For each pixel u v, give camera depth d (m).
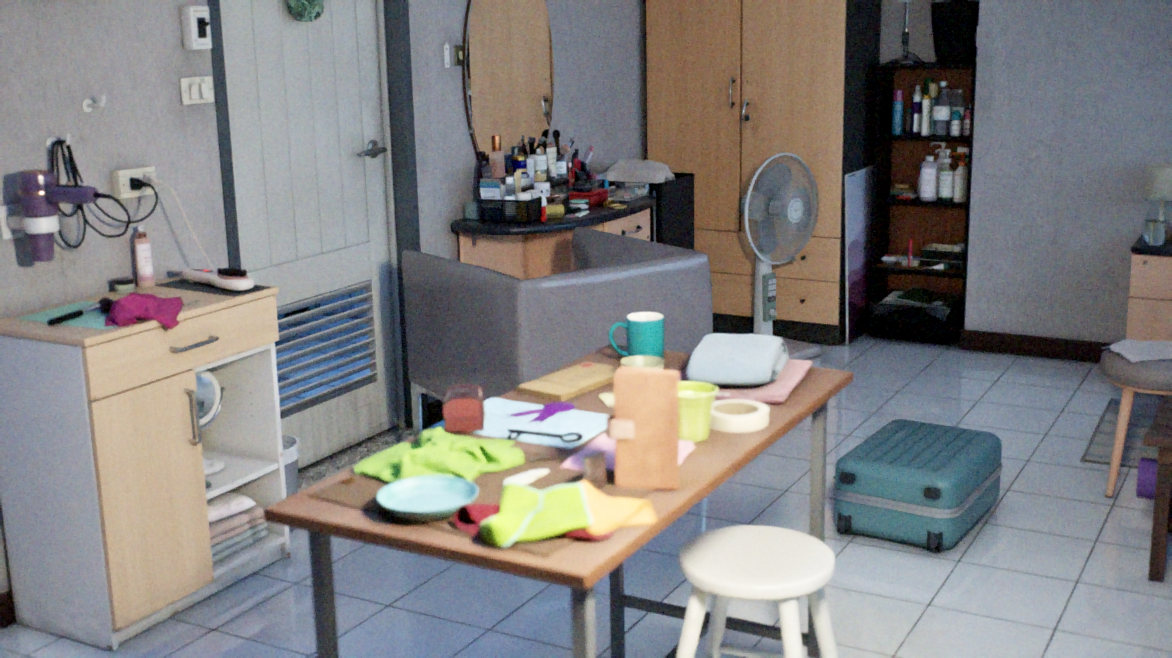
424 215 4.669
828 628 2.591
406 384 4.760
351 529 1.917
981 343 5.684
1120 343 4.055
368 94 4.478
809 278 5.803
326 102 4.303
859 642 3.122
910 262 5.891
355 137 4.447
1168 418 3.506
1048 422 4.715
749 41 5.708
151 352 3.136
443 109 4.709
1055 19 5.285
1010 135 5.461
